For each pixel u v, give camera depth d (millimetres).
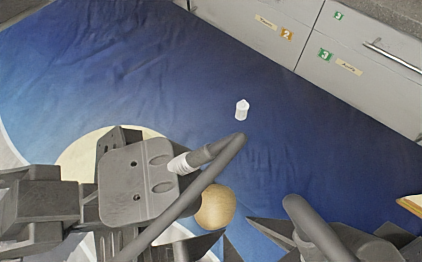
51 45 791
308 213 76
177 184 149
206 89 734
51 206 182
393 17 673
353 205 617
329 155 662
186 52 781
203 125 693
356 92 992
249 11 1012
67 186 195
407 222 602
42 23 822
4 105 716
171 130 688
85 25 819
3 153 665
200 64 765
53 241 176
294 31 953
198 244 253
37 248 182
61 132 686
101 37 802
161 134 684
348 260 66
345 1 716
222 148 131
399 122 975
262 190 629
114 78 747
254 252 580
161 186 155
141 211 152
